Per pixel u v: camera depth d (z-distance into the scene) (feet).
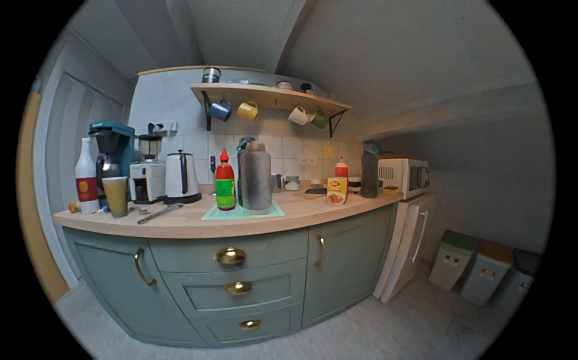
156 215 0.908
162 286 0.793
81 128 1.391
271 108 2.523
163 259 0.821
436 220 2.663
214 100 1.960
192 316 0.882
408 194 1.903
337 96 2.890
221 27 1.890
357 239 1.610
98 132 0.755
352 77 2.153
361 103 2.675
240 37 2.130
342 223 1.443
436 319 0.860
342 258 1.546
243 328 1.034
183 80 1.898
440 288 1.510
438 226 2.568
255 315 1.151
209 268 0.975
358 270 1.724
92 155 2.009
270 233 1.157
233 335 1.078
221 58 3.059
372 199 1.597
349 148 3.304
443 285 1.488
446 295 1.229
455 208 2.130
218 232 0.937
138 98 1.583
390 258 1.958
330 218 1.283
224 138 2.275
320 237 1.276
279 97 2.075
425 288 1.757
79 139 1.384
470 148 1.423
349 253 1.584
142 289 0.712
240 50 2.564
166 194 1.364
